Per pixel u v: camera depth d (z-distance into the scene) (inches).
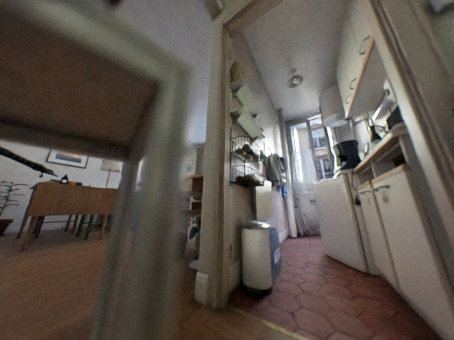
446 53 17.98
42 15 4.25
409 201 22.32
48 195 65.01
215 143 37.75
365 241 44.51
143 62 6.03
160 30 68.40
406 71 20.19
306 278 39.84
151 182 5.26
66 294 31.10
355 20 46.13
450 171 16.19
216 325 23.57
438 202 17.46
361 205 45.94
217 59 45.83
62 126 12.75
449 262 18.48
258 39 71.45
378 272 41.66
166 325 4.72
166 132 6.02
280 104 116.12
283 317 25.53
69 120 11.83
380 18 23.82
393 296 32.20
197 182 44.65
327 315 26.15
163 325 4.66
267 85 98.26
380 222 32.93
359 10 42.67
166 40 72.49
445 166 16.49
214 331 22.43
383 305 29.13
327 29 67.04
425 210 20.51
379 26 23.66
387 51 22.58
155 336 4.48
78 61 5.45
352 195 48.67
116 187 148.26
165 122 6.08
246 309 27.38
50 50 5.08
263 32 68.56
